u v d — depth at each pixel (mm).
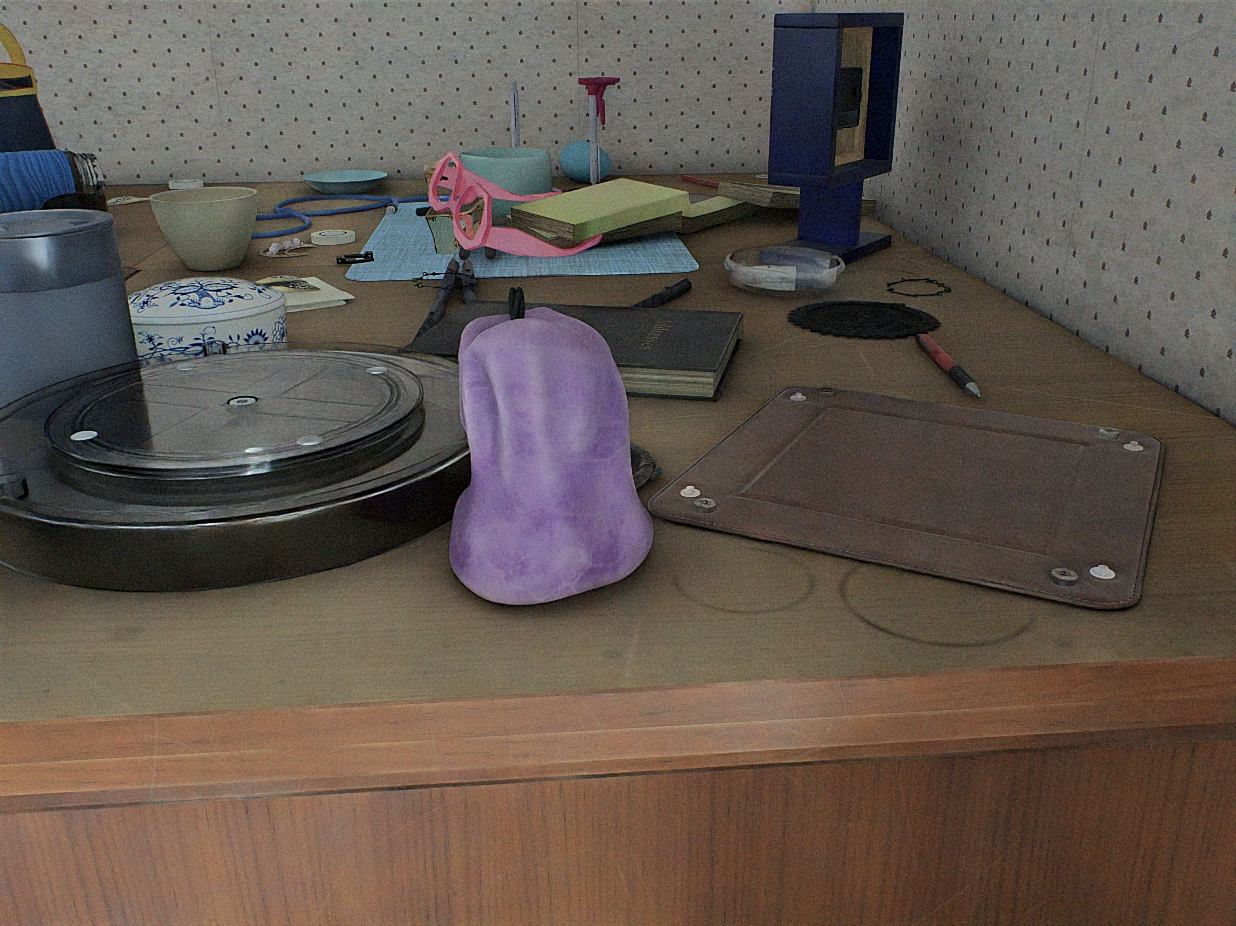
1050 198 926
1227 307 696
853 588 480
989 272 1054
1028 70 957
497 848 478
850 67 1087
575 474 462
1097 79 843
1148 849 510
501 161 1260
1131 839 506
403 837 471
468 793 466
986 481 576
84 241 645
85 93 1613
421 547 520
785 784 478
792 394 713
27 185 1330
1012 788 490
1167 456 619
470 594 478
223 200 1050
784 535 520
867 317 900
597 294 986
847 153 1131
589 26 1638
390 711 403
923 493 562
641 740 407
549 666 425
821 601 470
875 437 636
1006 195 1011
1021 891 512
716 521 535
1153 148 772
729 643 439
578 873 487
